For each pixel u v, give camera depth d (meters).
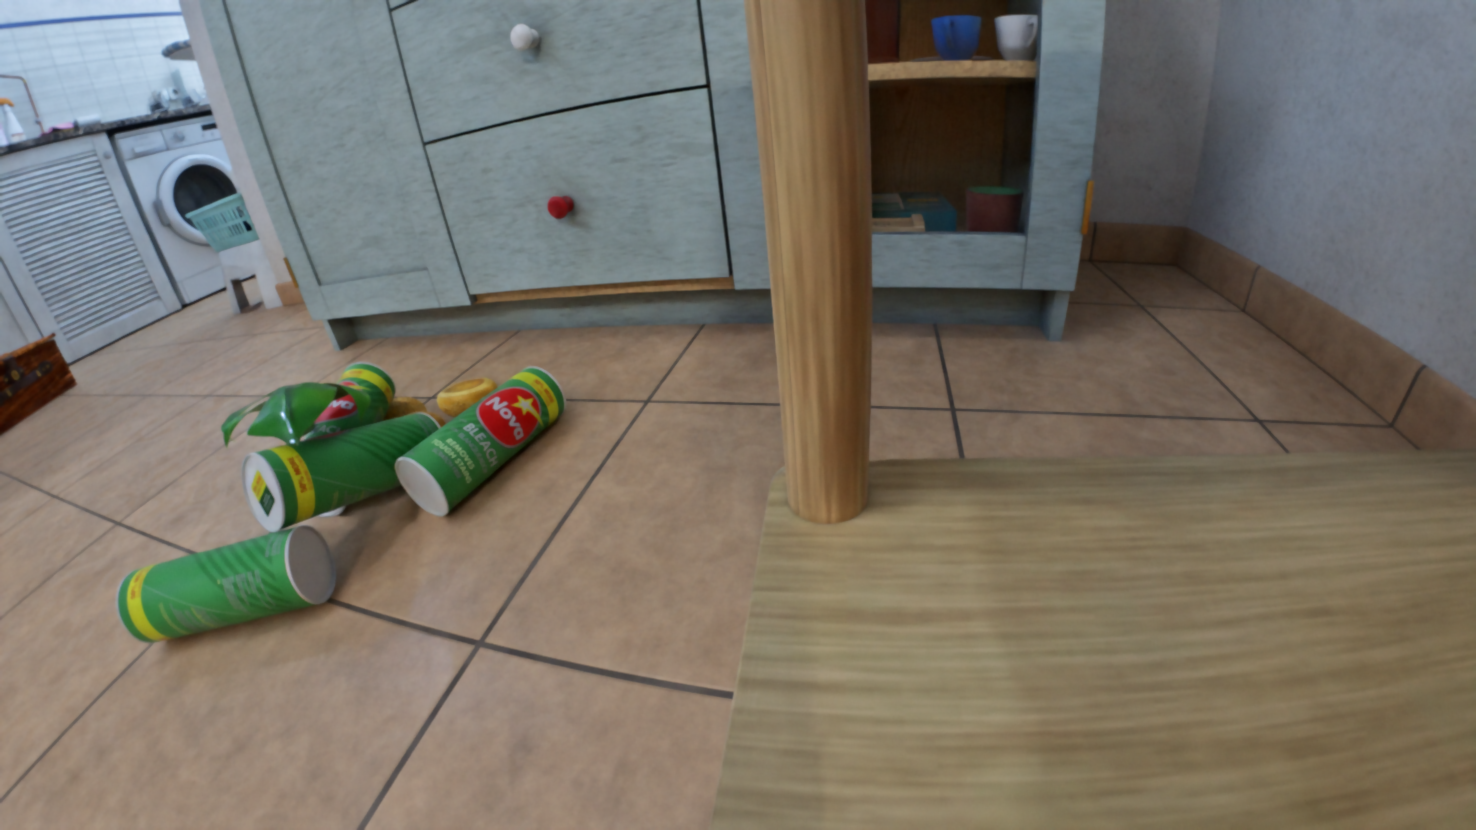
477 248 0.722
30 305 1.313
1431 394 0.350
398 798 0.245
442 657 0.329
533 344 0.805
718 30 0.510
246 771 0.251
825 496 0.199
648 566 0.389
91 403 0.970
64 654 0.321
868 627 0.164
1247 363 0.541
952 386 0.564
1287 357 0.543
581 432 0.563
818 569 0.187
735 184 0.602
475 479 0.469
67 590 0.394
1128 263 0.887
